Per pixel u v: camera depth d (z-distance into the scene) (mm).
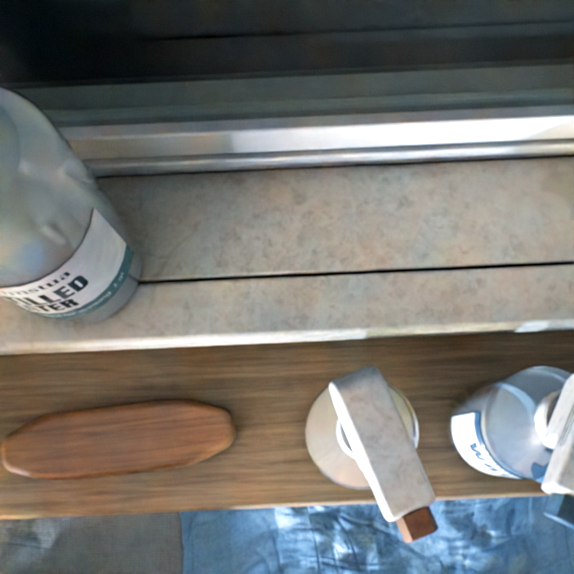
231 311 471
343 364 599
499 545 765
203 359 600
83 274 380
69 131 443
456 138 464
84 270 377
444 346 601
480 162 488
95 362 601
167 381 597
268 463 584
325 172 488
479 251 477
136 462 544
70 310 418
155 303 472
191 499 580
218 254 478
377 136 456
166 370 599
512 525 768
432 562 762
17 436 549
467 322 468
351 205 483
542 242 477
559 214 481
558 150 480
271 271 475
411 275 474
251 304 471
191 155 475
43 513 579
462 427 525
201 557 765
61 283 370
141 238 480
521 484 579
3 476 584
